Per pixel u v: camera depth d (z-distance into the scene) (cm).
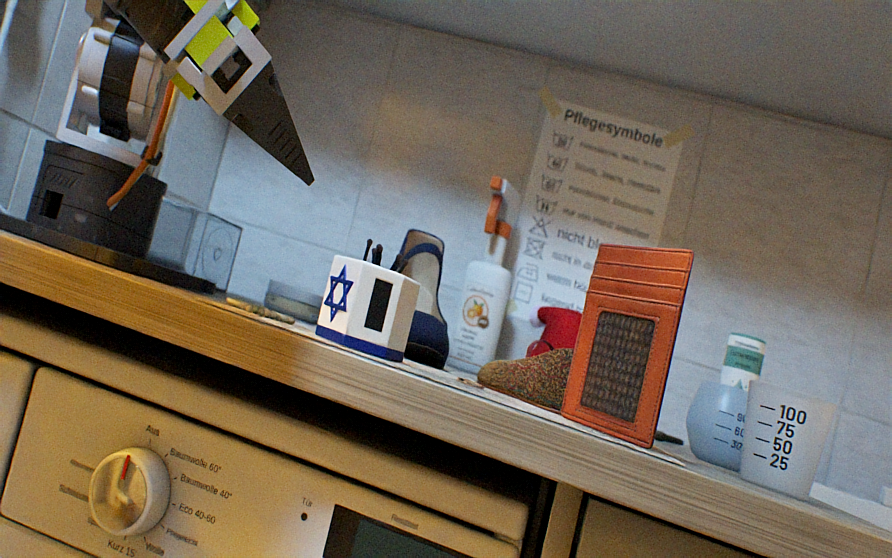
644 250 48.7
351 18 118.3
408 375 44.8
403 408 44.6
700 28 89.3
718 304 103.5
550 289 107.8
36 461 52.7
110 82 61.2
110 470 49.1
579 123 109.6
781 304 102.0
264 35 120.8
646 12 89.7
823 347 100.4
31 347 53.9
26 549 52.5
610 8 91.5
